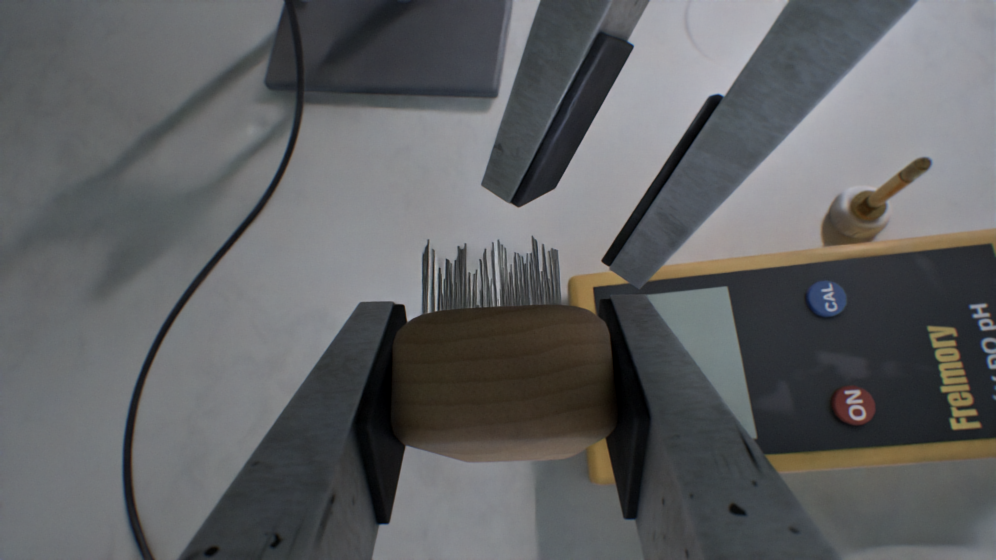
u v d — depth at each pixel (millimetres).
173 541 251
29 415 278
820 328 204
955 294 200
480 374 76
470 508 237
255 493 63
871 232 236
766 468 64
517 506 235
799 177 255
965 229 239
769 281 211
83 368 280
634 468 78
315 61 299
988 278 200
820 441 194
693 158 83
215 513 60
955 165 246
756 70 76
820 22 71
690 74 276
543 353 77
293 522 59
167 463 261
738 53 275
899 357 197
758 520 57
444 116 289
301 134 299
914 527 213
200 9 332
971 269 202
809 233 248
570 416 74
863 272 207
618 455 87
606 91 104
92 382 278
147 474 261
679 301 213
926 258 205
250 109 308
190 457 261
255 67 315
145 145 311
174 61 324
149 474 261
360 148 291
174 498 257
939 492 215
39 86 334
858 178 251
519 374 76
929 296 201
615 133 273
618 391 85
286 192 291
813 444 194
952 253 204
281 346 269
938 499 215
